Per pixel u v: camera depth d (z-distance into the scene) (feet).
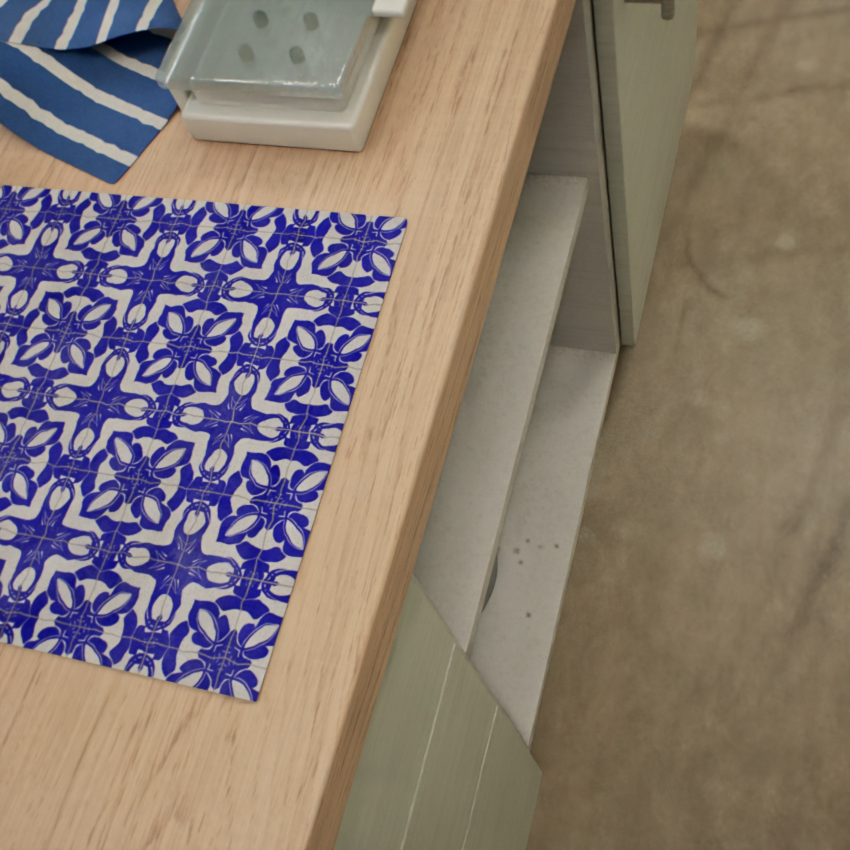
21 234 2.056
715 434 4.672
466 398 3.239
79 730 1.571
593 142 3.365
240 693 1.539
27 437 1.831
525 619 4.078
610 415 4.821
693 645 4.281
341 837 1.770
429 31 2.076
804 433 4.587
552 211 3.489
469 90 1.984
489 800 2.959
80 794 1.526
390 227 1.871
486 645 4.064
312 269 1.866
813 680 4.125
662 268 5.115
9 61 2.185
